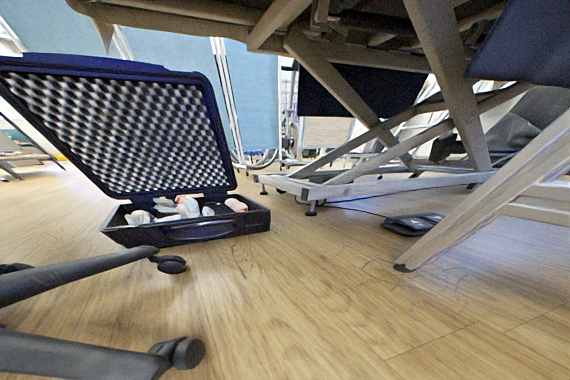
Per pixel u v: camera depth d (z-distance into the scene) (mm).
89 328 249
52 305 288
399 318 255
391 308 271
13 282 185
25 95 329
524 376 189
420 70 665
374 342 225
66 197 954
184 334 239
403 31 431
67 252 437
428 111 695
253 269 363
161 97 378
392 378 190
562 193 155
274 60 1164
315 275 343
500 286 308
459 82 437
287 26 465
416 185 660
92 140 403
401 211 661
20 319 265
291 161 1797
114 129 399
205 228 432
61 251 442
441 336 230
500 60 325
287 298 292
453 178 693
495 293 294
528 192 171
